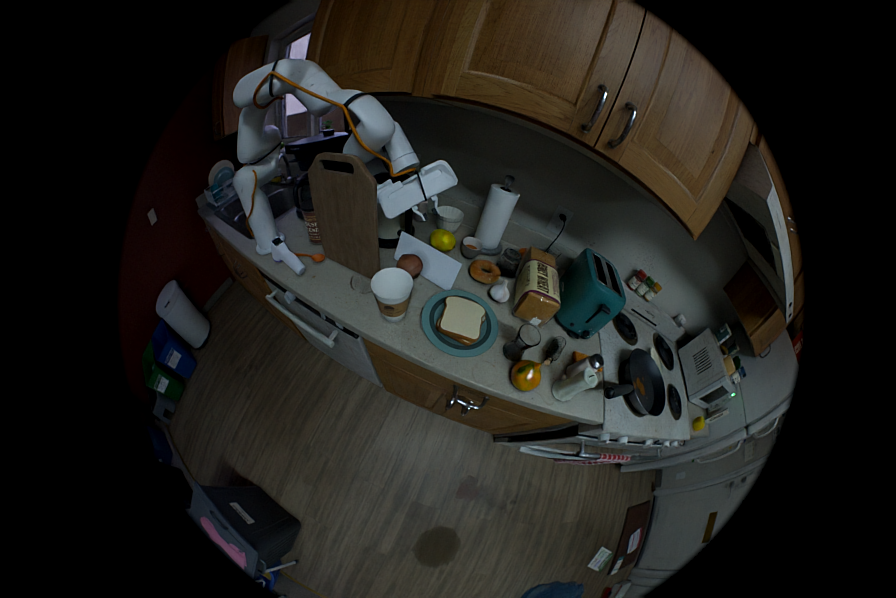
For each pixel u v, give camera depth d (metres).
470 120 0.521
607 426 0.399
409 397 0.932
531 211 0.703
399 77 0.244
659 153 0.194
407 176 0.518
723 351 0.411
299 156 0.430
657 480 0.837
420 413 1.118
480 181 0.684
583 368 0.425
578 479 0.955
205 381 0.620
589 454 0.469
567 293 0.567
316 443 0.810
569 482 0.941
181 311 0.490
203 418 0.455
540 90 0.215
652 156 0.207
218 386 0.675
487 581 0.400
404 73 0.236
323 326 0.641
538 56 0.160
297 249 0.528
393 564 0.430
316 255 0.519
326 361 1.146
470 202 0.761
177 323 0.449
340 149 0.537
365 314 0.458
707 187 0.159
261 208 0.384
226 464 0.388
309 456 0.743
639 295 0.683
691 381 0.522
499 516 0.765
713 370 0.402
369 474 0.803
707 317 0.582
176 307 0.434
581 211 0.624
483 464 0.987
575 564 0.427
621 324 0.672
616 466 1.017
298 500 0.527
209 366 0.702
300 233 0.577
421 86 0.269
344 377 1.123
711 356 0.442
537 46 0.143
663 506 0.533
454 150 0.620
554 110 0.235
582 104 0.204
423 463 0.927
